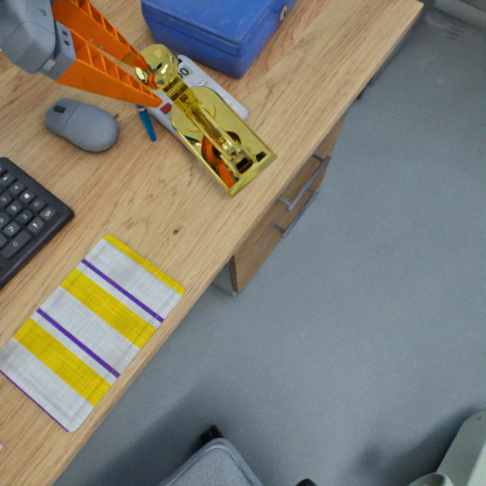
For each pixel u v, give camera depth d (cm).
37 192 53.4
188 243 52.3
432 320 121.2
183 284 50.4
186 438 111.6
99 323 48.7
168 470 109.0
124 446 111.2
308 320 122.0
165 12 55.7
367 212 133.6
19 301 50.1
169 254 51.8
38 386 46.4
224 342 120.2
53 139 58.1
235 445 110.8
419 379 115.7
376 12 65.1
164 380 116.9
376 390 114.9
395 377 116.0
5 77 62.1
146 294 49.8
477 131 143.5
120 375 46.9
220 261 51.4
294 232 131.7
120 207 54.2
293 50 62.8
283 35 63.9
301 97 59.7
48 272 51.3
